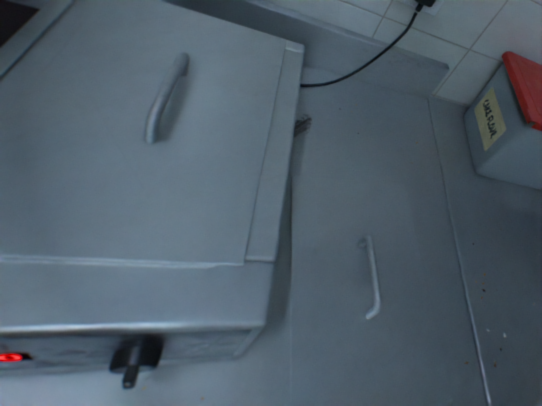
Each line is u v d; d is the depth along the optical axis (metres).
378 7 0.661
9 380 0.296
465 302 0.545
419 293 0.511
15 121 0.285
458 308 0.533
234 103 0.394
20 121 0.286
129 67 0.361
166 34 0.408
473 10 0.695
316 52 0.688
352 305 0.457
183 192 0.311
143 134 0.326
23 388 0.297
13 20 0.385
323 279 0.460
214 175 0.333
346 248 0.501
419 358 0.455
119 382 0.325
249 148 0.368
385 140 0.682
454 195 0.677
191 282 0.279
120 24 0.388
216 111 0.377
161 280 0.271
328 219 0.515
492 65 0.810
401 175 0.645
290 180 0.533
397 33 0.710
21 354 0.250
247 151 0.365
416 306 0.496
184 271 0.281
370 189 0.584
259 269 0.308
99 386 0.317
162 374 0.341
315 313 0.430
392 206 0.584
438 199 0.651
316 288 0.449
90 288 0.249
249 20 0.619
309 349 0.404
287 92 0.450
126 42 0.377
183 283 0.276
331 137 0.623
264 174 0.365
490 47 0.770
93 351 0.270
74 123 0.304
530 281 0.633
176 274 0.278
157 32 0.404
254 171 0.355
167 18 0.424
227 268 0.297
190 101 0.369
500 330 0.543
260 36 0.480
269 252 0.320
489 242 0.645
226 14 0.605
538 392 0.510
